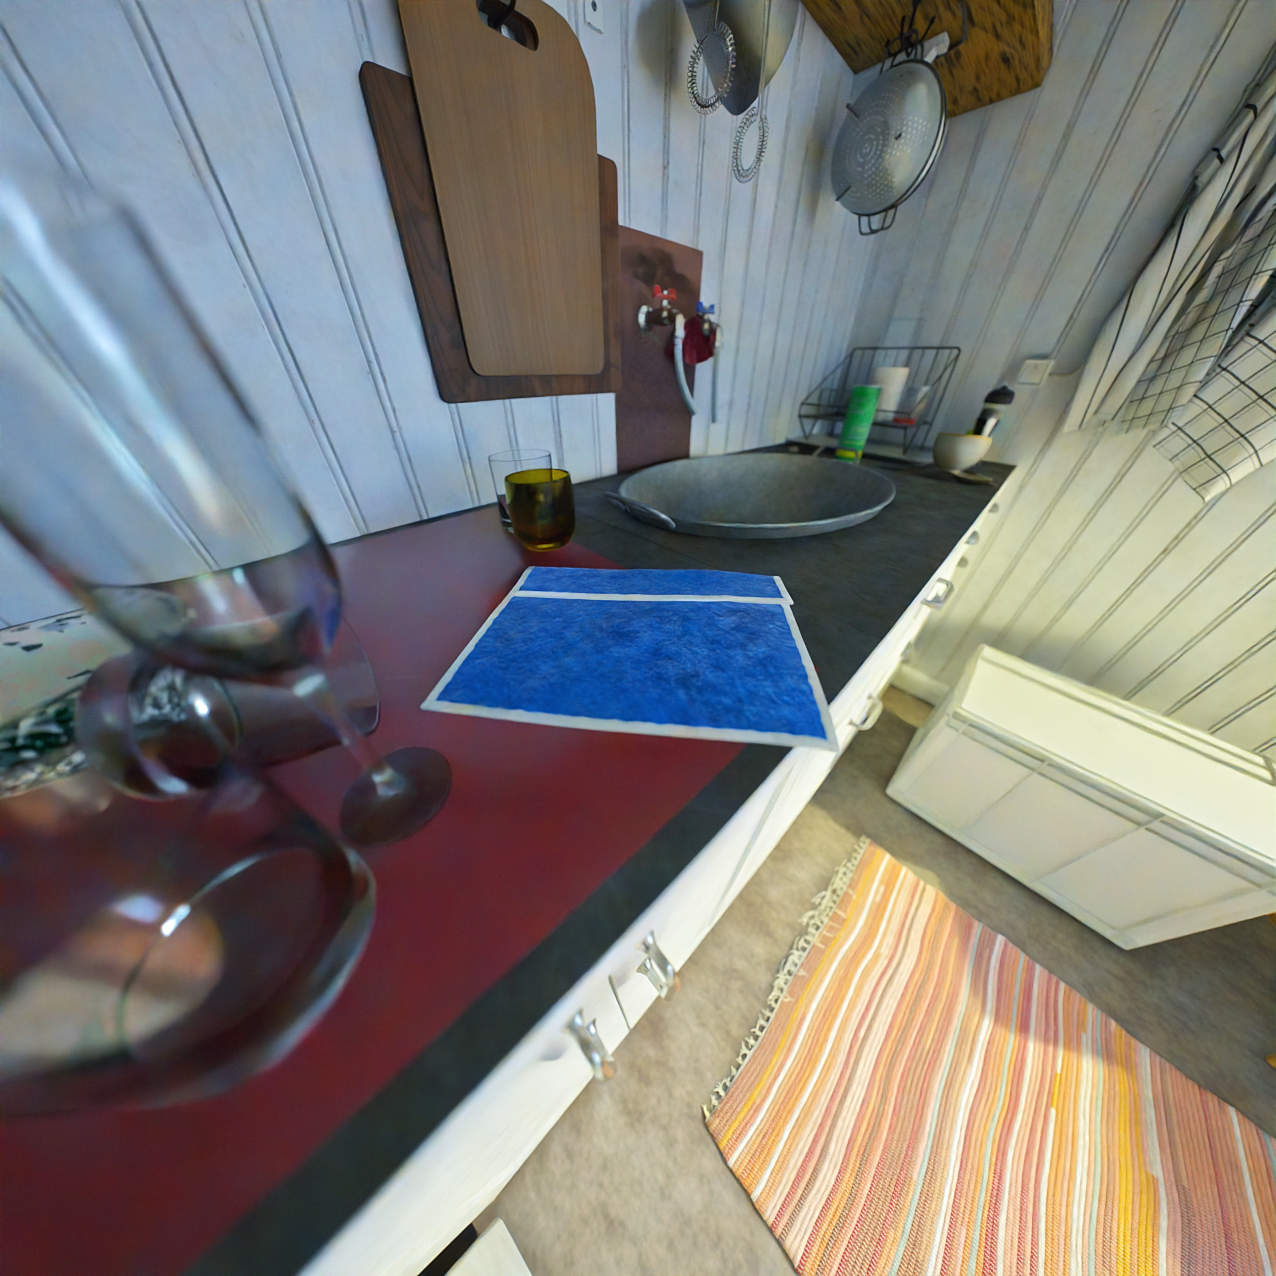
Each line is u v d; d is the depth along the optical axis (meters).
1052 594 1.024
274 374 0.370
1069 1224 0.490
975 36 0.587
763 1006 0.719
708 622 0.309
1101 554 0.914
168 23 0.242
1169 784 0.670
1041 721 0.812
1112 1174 0.524
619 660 0.270
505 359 0.499
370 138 0.335
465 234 0.402
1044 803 0.785
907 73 0.545
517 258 0.447
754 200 0.672
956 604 1.229
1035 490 0.963
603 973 0.140
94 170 0.250
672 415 0.786
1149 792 0.658
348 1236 0.083
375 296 0.395
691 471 0.803
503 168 0.394
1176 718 0.921
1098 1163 0.533
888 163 0.633
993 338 0.900
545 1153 0.563
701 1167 0.552
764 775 0.196
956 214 0.852
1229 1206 0.493
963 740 0.873
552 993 0.123
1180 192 0.627
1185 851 0.622
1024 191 0.760
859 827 1.026
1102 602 0.948
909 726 1.326
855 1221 0.503
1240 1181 0.510
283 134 0.300
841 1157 0.553
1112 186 0.677
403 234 0.375
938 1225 0.497
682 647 0.282
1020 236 0.794
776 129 0.627
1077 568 0.961
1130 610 0.913
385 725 0.221
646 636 0.293
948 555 0.437
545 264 0.472
